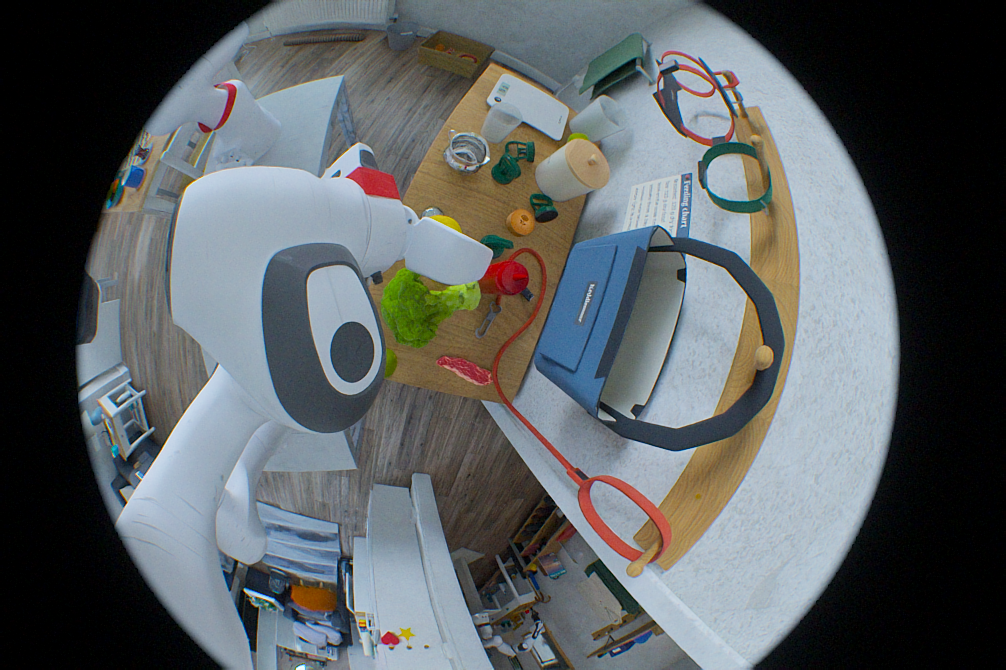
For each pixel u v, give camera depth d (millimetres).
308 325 81
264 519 1103
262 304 70
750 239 160
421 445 1448
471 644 435
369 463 1352
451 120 352
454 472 1604
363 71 581
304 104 228
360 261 145
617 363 335
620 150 422
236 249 54
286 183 68
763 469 112
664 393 276
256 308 69
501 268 327
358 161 130
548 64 743
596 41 398
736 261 141
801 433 78
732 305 195
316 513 1295
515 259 501
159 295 427
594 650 773
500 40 586
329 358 94
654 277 295
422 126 894
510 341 541
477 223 450
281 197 67
